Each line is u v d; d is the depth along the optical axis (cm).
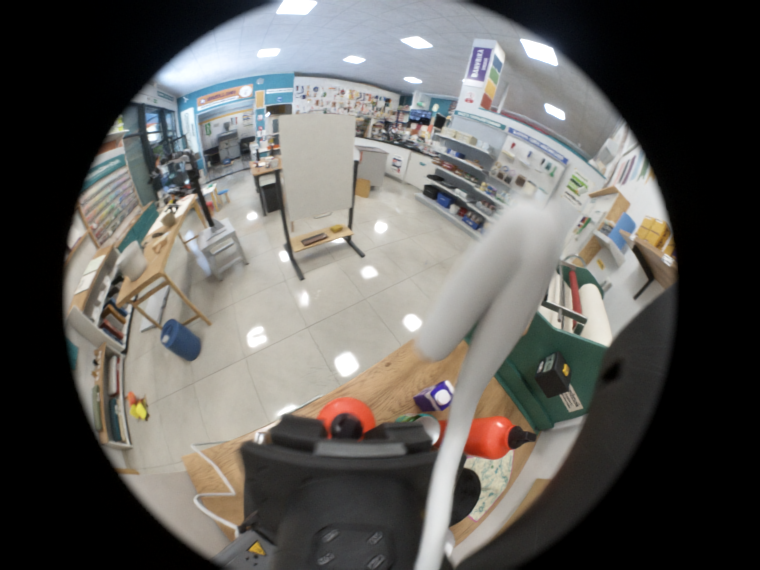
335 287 167.8
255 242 193.8
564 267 49.9
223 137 514.4
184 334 86.3
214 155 569.0
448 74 234.0
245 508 12.1
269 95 332.6
